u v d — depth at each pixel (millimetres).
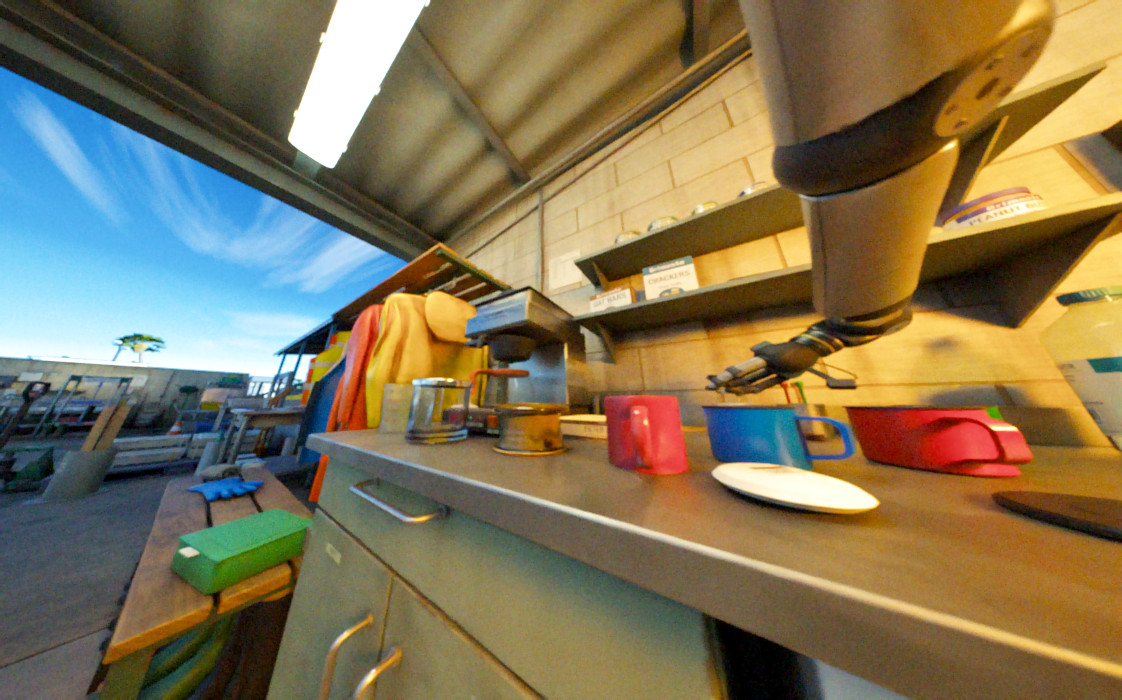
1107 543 109
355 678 273
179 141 885
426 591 245
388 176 1317
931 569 92
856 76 120
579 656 155
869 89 123
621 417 239
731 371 394
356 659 281
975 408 214
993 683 65
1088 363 312
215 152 929
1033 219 317
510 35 864
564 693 155
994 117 384
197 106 995
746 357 621
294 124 928
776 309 611
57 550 1129
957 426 214
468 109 1038
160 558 513
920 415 227
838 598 82
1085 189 414
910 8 100
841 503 128
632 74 993
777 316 606
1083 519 118
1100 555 100
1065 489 176
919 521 129
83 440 4353
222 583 427
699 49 914
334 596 344
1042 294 378
